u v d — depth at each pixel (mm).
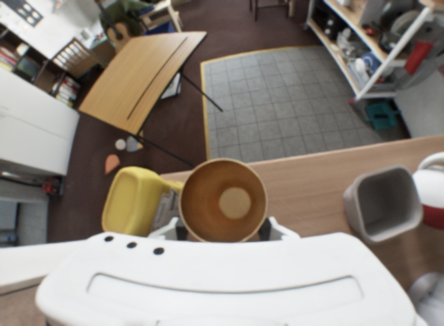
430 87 541
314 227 196
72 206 1543
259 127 1200
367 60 805
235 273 72
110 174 1477
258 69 1358
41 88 1681
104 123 1737
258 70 1354
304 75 1219
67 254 135
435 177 110
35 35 1437
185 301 58
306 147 1064
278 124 1166
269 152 1129
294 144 1094
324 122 1070
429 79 532
